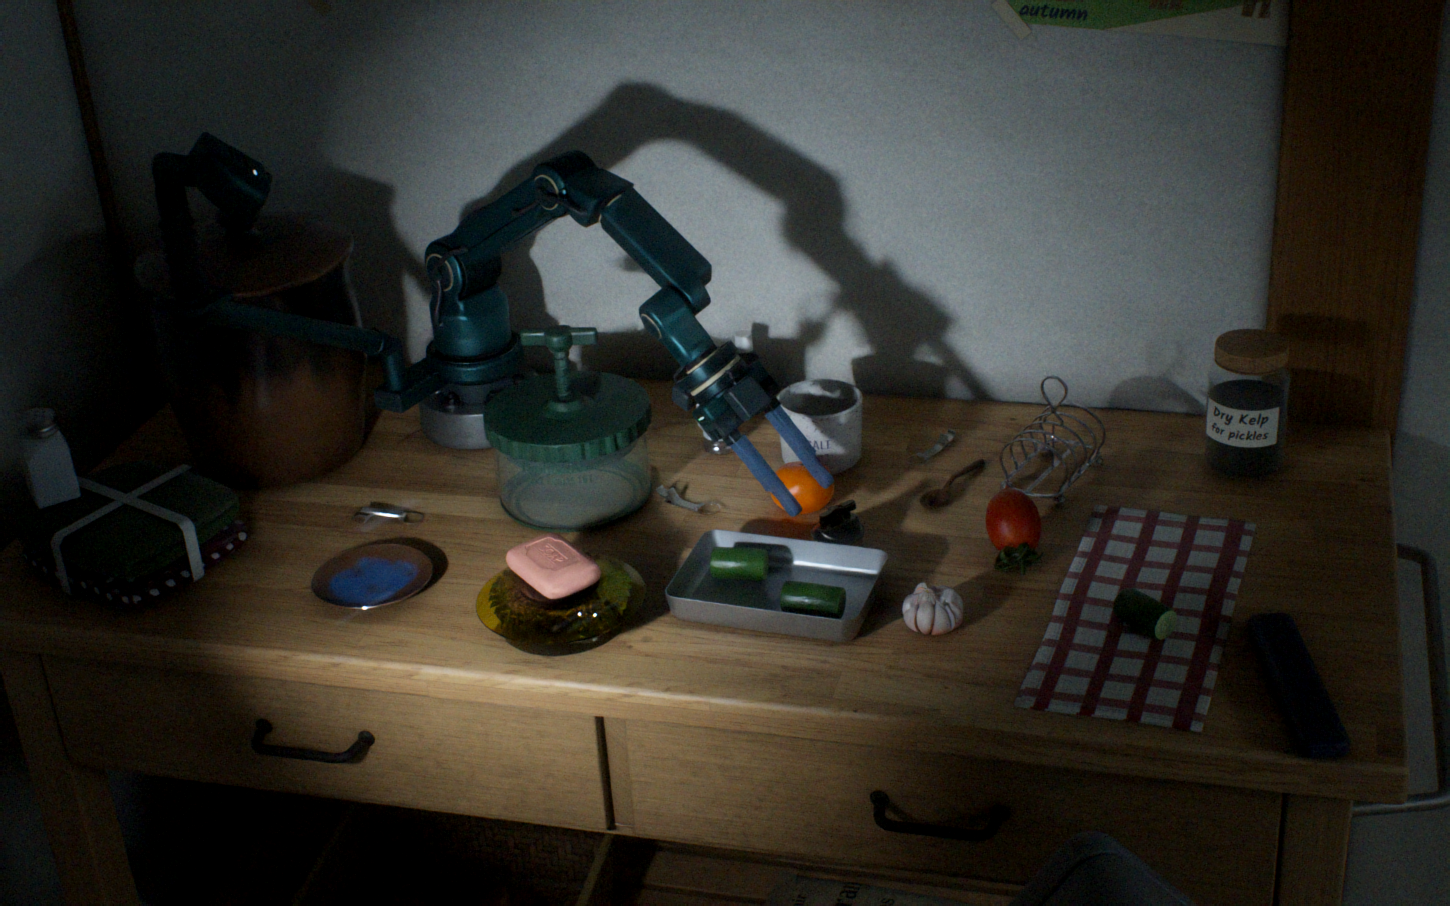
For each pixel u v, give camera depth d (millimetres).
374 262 2464
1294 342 2187
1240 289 2187
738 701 1819
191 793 2843
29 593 2063
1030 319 2270
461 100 2326
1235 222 2153
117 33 2404
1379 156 2066
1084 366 2280
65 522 2054
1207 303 2205
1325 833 1755
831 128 2222
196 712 2041
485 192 2376
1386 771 1674
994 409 2304
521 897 2406
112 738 2091
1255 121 2095
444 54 2304
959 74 2154
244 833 2990
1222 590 1930
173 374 2179
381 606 1999
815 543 2001
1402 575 2301
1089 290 2234
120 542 2010
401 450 2300
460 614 1977
